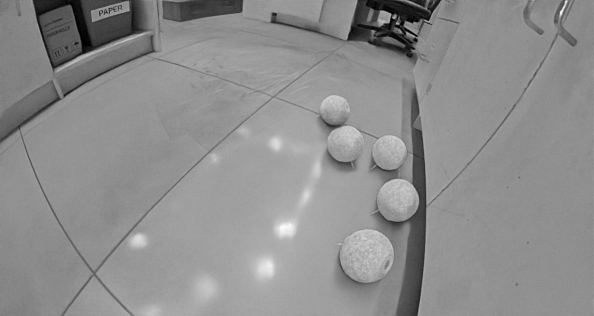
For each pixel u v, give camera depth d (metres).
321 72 0.824
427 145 0.426
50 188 0.249
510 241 0.122
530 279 0.085
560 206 0.084
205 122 0.482
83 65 0.491
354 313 0.249
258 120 0.523
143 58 0.705
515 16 0.180
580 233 0.060
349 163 0.472
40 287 0.134
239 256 0.285
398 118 0.674
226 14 1.497
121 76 0.581
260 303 0.242
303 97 0.645
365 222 0.368
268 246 0.306
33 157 0.273
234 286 0.251
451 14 0.502
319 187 0.408
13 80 0.239
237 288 0.250
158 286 0.221
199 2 1.229
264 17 1.403
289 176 0.414
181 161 0.386
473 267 0.152
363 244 0.257
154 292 0.213
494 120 0.208
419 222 0.385
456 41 0.417
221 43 0.916
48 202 0.231
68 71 0.442
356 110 0.650
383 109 0.696
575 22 0.077
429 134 0.437
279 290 0.260
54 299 0.137
